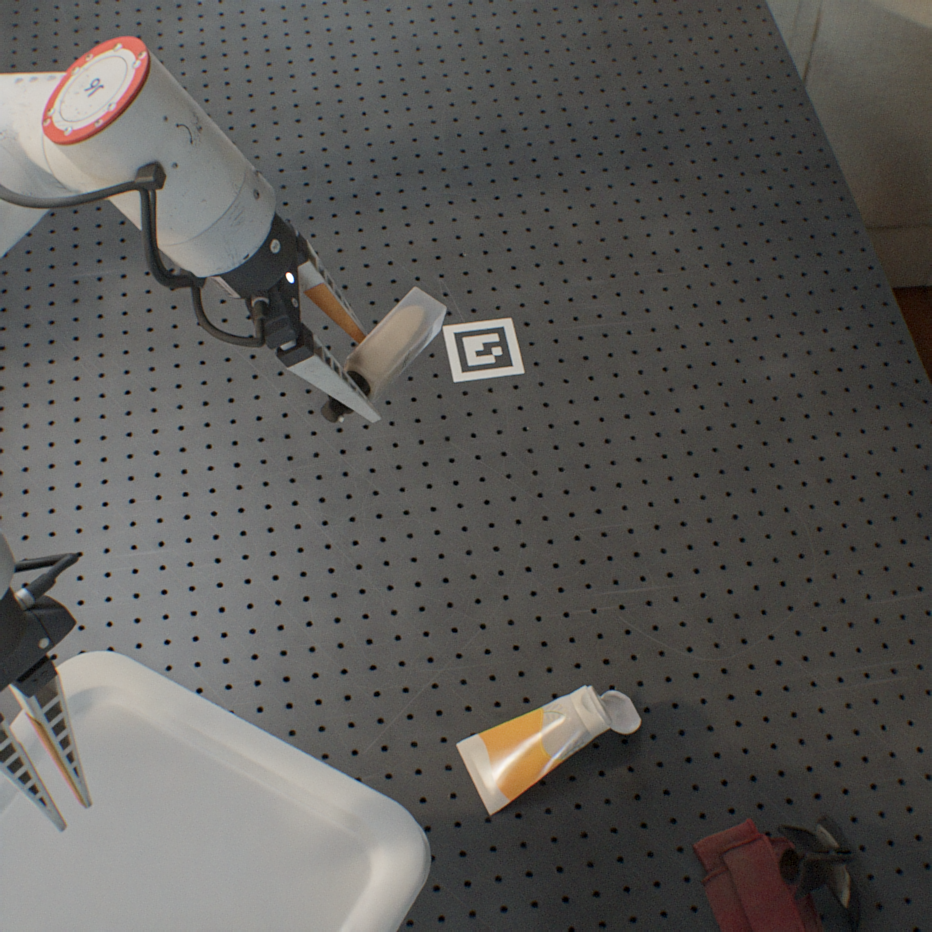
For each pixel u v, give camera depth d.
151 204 0.886
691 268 1.582
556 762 1.238
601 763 1.269
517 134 1.691
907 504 1.419
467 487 1.423
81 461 1.433
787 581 1.370
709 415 1.474
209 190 0.912
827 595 1.363
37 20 1.797
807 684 1.312
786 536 1.397
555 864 1.218
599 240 1.601
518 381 1.494
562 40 1.784
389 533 1.393
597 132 1.695
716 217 1.624
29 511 1.400
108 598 1.354
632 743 1.279
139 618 1.340
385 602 1.353
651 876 1.213
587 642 1.333
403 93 1.727
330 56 1.761
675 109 1.719
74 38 1.778
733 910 1.181
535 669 1.317
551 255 1.588
